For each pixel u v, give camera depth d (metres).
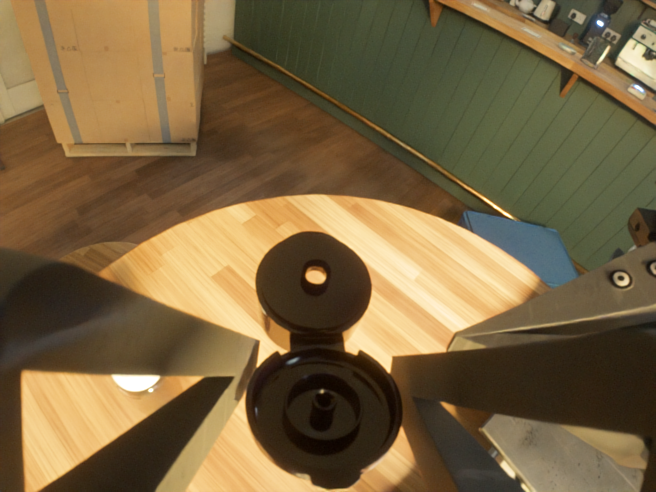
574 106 1.540
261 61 2.730
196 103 1.775
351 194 2.047
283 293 0.097
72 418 0.226
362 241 0.405
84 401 0.236
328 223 0.412
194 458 0.056
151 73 1.521
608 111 1.446
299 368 0.089
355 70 2.248
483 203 2.138
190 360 0.053
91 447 0.218
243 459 0.240
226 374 0.070
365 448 0.072
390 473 0.254
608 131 1.489
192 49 1.520
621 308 0.075
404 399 0.080
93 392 0.242
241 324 0.309
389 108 2.240
